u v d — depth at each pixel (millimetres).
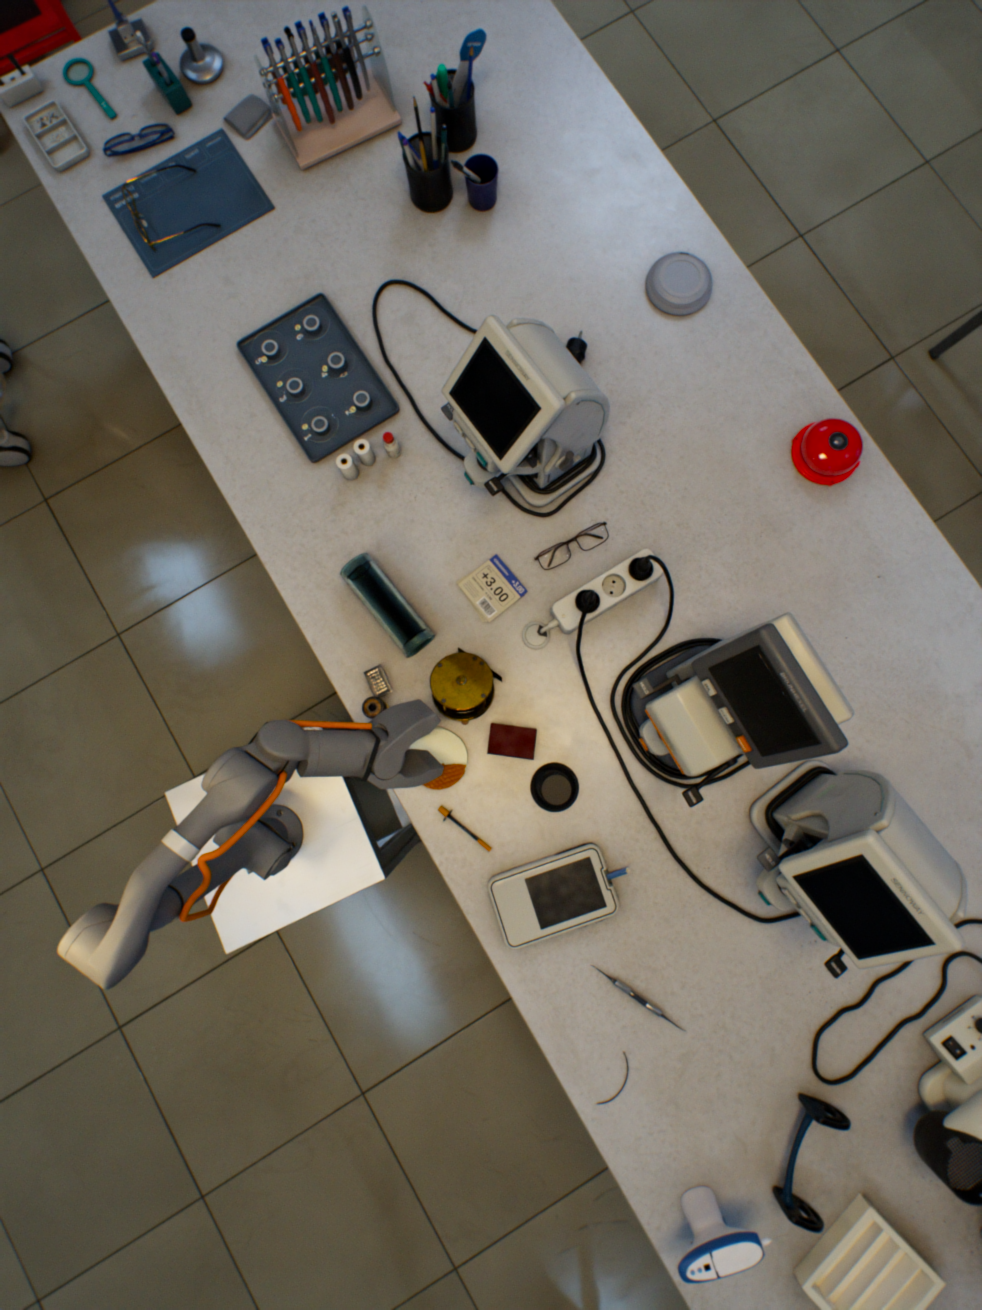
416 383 1293
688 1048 1122
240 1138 1820
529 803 1182
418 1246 1775
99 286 2172
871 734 1185
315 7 1411
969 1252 1073
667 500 1251
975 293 2105
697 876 1159
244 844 1126
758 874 1157
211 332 1316
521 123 1364
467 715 1165
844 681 1199
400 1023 1851
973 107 2193
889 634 1209
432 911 1888
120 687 1993
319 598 1240
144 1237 1792
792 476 1252
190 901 913
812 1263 1057
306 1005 1862
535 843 1172
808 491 1248
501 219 1336
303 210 1348
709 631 1216
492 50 1389
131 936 803
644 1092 1115
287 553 1253
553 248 1325
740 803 1174
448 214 1340
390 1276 1767
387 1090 1828
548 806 1164
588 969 1142
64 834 1939
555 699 1205
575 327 1302
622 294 1309
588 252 1323
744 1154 1099
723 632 1215
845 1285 1069
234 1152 1816
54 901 1914
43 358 2142
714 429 1268
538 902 1134
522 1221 1778
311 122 1356
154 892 816
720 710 899
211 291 1328
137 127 1381
